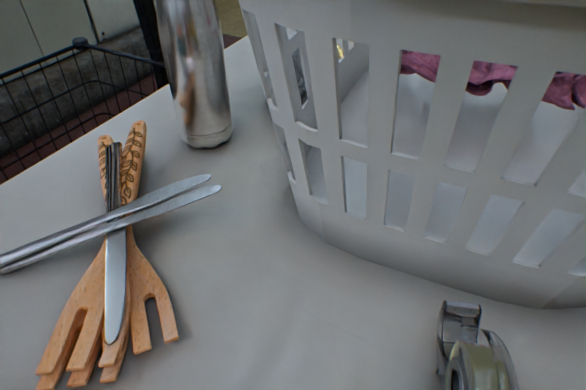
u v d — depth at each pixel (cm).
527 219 27.6
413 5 20.4
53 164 51.1
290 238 41.5
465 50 21.0
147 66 264.7
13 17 199.7
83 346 30.5
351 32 22.8
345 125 56.8
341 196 34.1
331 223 37.9
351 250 39.4
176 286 37.2
